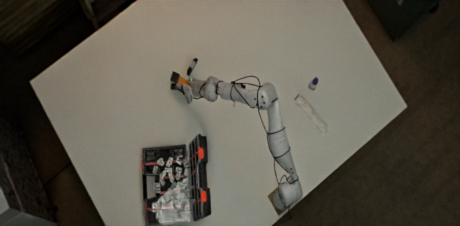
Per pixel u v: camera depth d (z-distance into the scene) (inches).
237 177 122.80
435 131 160.94
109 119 123.14
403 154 159.24
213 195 121.83
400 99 128.08
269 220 121.70
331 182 156.62
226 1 129.34
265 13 129.46
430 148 160.02
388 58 163.70
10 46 149.07
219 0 129.28
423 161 159.26
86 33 159.26
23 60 156.84
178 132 123.62
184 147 121.79
